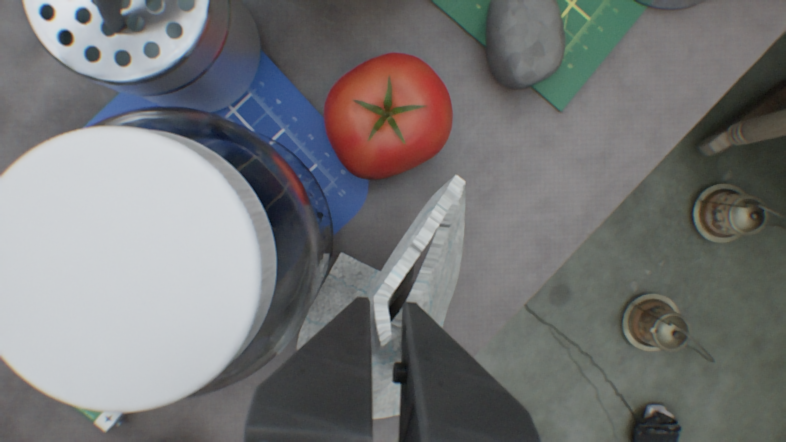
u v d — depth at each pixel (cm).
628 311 110.6
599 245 111.0
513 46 26.8
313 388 12.5
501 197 31.1
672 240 111.4
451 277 23.7
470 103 30.7
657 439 110.9
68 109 29.9
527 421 12.5
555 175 31.1
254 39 27.9
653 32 30.7
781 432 115.1
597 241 110.9
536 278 31.5
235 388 31.3
